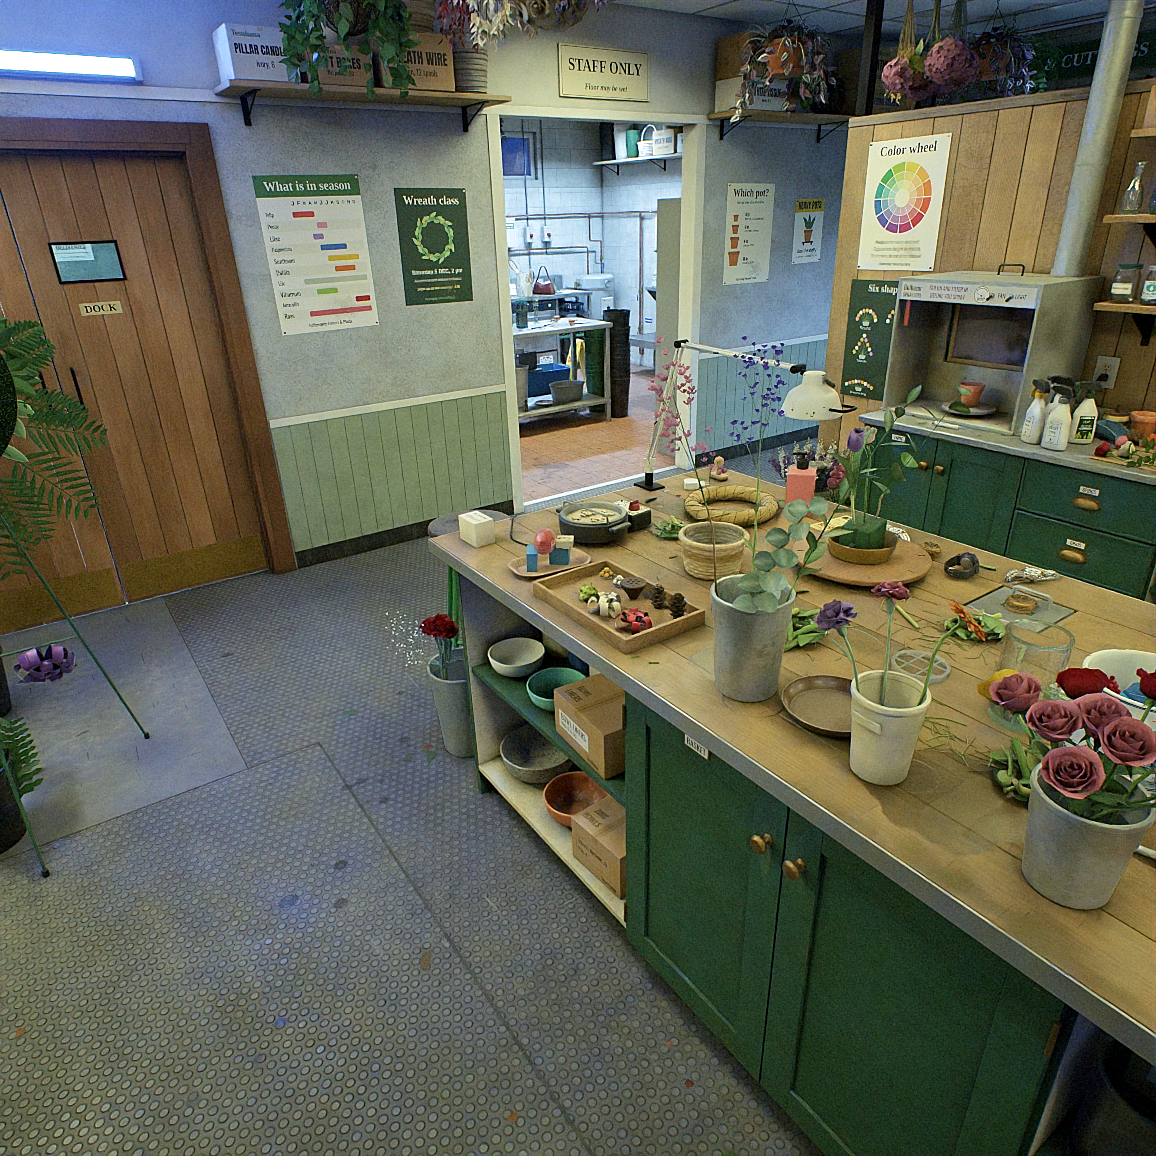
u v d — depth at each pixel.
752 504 2.405
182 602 3.971
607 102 4.446
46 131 3.108
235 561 4.182
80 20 3.070
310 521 4.264
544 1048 1.793
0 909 2.198
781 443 6.257
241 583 4.161
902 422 3.337
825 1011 1.375
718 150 4.984
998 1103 1.097
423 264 4.152
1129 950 0.944
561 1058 1.770
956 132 3.413
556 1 1.795
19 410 2.294
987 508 3.136
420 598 3.936
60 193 3.266
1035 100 3.129
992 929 0.985
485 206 4.241
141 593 3.967
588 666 2.271
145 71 3.235
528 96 4.178
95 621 3.806
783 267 5.641
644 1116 1.652
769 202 5.363
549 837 2.235
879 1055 1.288
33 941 2.096
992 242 3.409
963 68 3.278
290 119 3.586
